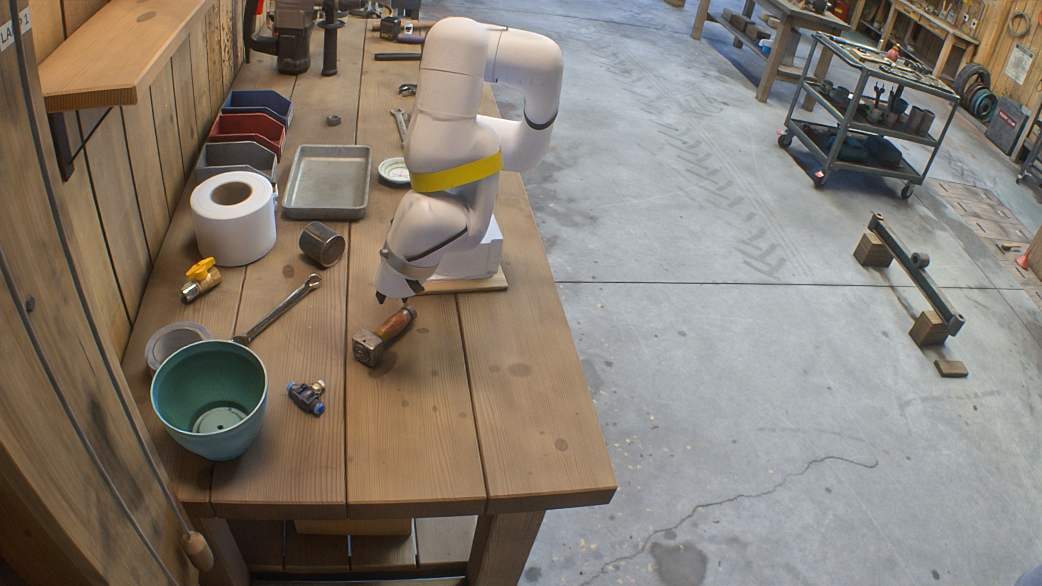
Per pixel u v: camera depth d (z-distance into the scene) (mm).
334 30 1641
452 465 869
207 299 1023
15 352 337
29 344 359
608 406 2126
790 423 2176
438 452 882
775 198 3398
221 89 1544
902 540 1831
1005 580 1706
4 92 300
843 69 5966
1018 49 5455
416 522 1418
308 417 888
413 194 793
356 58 1845
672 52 5017
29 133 343
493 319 1093
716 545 1775
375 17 2361
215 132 1320
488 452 894
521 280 1178
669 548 1753
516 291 1154
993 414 2359
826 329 2608
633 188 3194
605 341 2352
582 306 2475
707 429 2108
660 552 1740
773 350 2454
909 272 2791
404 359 998
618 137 3600
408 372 980
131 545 525
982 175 4660
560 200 3003
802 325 2601
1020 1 5245
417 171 774
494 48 797
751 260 2896
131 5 713
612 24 5333
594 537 1755
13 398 331
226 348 832
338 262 1141
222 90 1556
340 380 947
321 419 889
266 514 795
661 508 1854
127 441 550
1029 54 5300
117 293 893
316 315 1037
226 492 773
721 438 2086
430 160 761
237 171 1206
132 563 519
